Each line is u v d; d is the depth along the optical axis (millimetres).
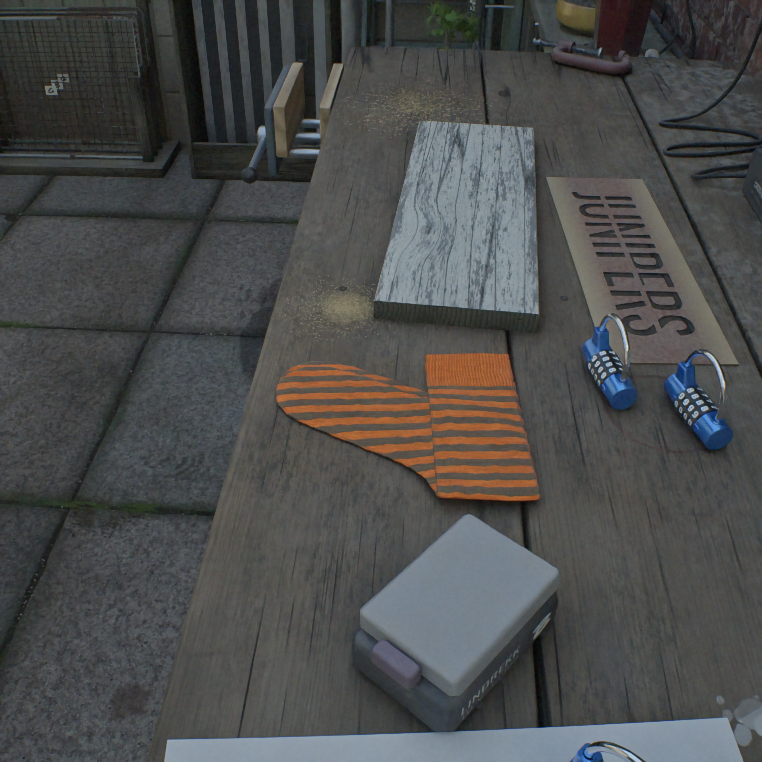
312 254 802
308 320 716
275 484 567
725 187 924
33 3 2774
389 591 444
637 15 1367
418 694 418
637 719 435
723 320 722
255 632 476
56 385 1991
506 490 549
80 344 2119
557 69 1221
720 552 522
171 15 2505
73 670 1401
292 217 2644
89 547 1609
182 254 2464
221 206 2700
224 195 2761
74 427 1876
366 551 523
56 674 1394
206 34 2641
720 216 871
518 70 1216
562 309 732
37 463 1785
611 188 914
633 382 654
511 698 445
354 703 442
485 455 577
